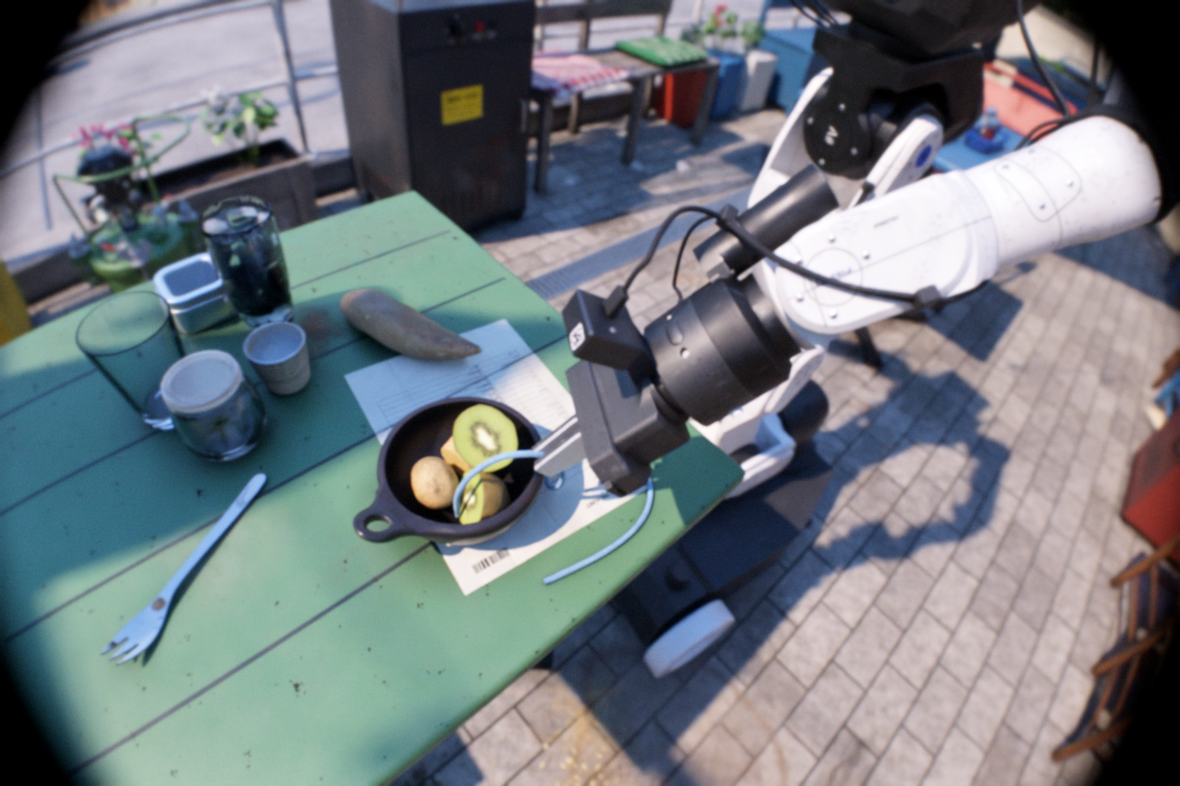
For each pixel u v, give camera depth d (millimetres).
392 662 428
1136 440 1835
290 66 1858
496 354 667
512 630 457
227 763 362
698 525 1199
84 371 574
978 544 1451
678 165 2745
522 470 534
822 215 349
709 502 565
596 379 425
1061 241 292
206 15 1570
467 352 623
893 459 1621
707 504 563
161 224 1345
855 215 299
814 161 696
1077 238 290
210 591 442
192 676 396
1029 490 1604
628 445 390
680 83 2939
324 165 2126
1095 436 1814
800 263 312
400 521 444
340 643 431
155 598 424
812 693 1149
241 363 610
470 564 490
